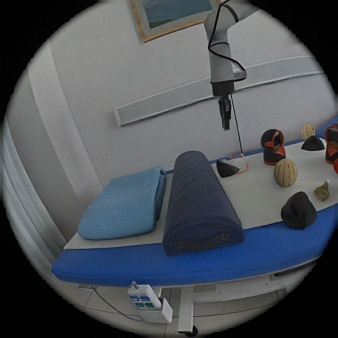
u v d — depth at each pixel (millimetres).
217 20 374
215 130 958
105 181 1171
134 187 637
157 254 380
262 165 655
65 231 1056
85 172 1049
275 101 860
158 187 636
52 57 901
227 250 334
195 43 811
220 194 427
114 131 1033
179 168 680
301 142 747
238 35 770
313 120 861
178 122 967
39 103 778
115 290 940
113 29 824
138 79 909
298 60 728
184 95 870
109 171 1138
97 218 500
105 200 593
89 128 1046
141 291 306
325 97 802
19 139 848
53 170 887
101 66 903
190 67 857
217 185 484
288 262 283
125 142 1050
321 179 433
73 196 931
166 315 326
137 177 694
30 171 916
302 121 874
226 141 972
